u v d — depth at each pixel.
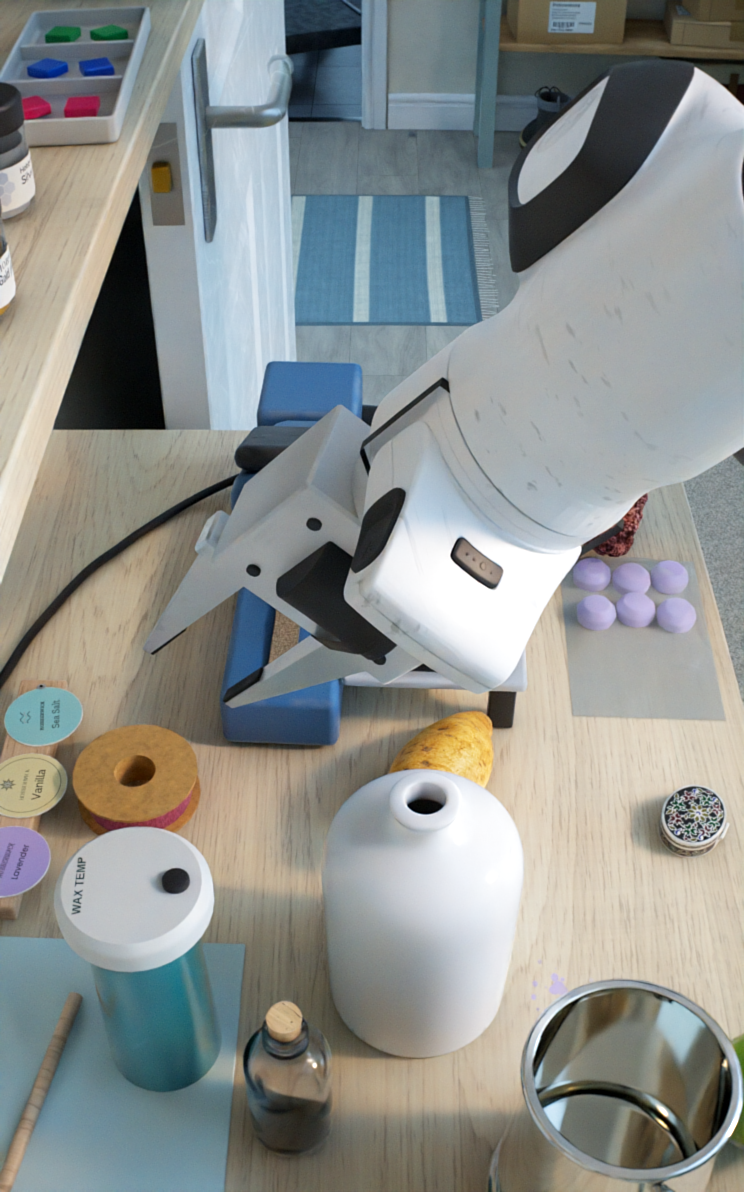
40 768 0.755
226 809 0.752
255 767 0.775
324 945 0.684
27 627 0.865
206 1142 0.600
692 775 0.769
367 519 0.456
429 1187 0.585
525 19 2.994
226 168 1.131
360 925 0.570
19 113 0.456
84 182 0.501
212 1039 0.617
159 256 0.968
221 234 1.105
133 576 0.903
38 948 0.680
